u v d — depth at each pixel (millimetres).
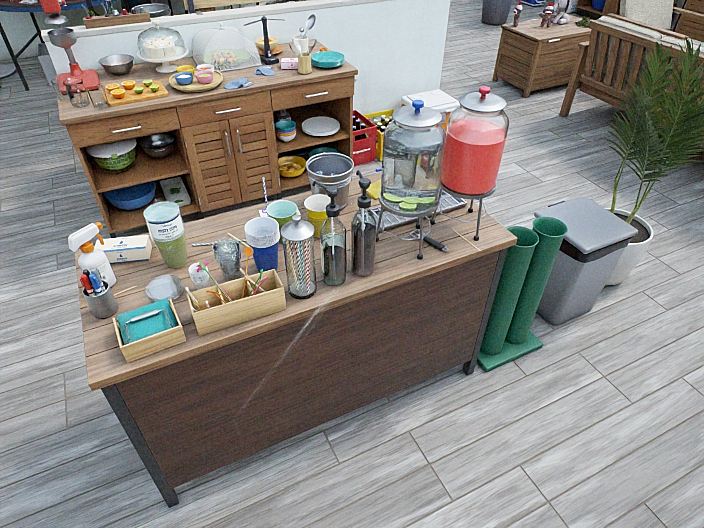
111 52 2687
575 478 1775
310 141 2953
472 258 1577
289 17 2996
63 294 2476
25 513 1672
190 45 2843
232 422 1555
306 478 1770
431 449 1856
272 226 1439
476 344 1976
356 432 1908
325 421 1810
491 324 2044
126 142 2618
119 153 2553
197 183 2726
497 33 5893
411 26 3397
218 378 1398
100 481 1756
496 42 5628
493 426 1931
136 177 2627
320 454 1839
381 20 3273
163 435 1441
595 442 1882
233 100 2536
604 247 2042
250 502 1704
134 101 2363
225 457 1657
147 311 1305
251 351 1392
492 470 1796
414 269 1501
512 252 1784
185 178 3053
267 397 1558
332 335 1516
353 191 1832
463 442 1879
